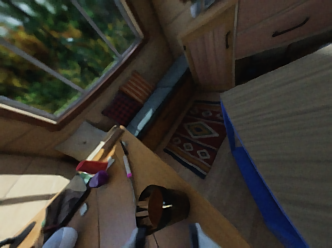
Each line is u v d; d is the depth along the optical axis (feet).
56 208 1.876
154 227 0.671
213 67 3.810
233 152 2.697
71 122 4.038
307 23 2.344
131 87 4.653
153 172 1.299
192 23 3.378
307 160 0.712
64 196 1.965
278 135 0.829
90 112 4.285
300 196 0.658
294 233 1.815
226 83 4.053
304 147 0.745
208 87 4.692
